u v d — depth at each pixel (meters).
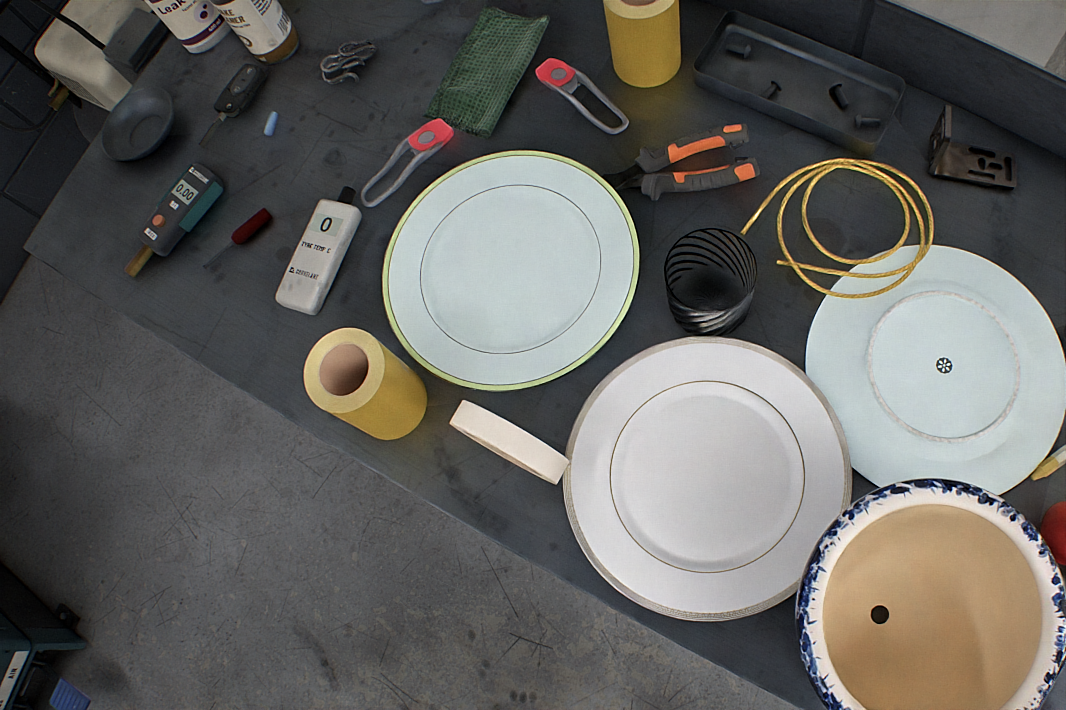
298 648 1.626
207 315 0.821
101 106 1.443
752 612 0.685
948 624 0.667
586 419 0.738
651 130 0.828
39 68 1.442
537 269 0.790
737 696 1.540
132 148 0.881
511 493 0.750
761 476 0.727
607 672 1.570
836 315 0.758
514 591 1.621
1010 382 0.720
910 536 0.666
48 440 1.792
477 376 0.759
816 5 0.788
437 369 0.763
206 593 1.669
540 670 1.581
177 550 1.697
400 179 0.827
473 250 0.801
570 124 0.838
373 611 1.633
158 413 1.780
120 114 0.883
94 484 1.752
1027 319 0.741
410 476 0.761
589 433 0.736
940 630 0.672
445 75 0.866
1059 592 0.508
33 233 0.875
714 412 0.744
